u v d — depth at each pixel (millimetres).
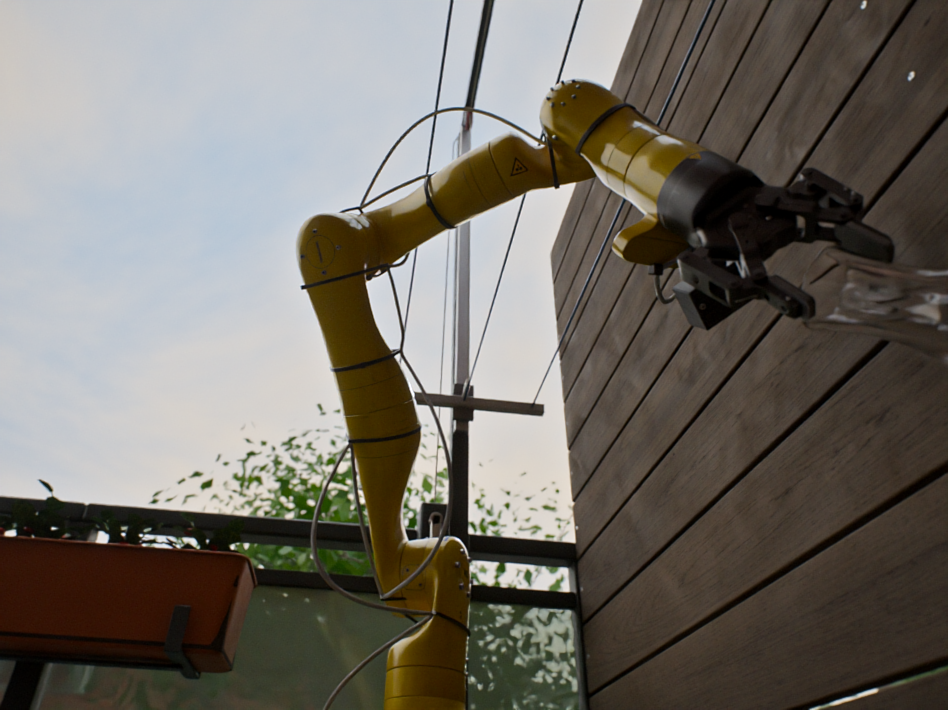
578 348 1567
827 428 681
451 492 726
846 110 701
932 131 589
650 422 1118
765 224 548
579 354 1555
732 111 944
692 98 1081
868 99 669
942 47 582
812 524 690
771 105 845
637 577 1108
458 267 1784
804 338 733
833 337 686
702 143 1028
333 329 818
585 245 1594
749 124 894
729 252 561
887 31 652
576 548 1436
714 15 1031
